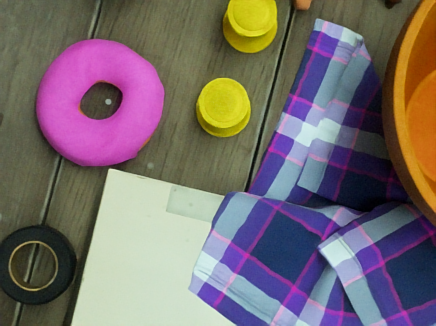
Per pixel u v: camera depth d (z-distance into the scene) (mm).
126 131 601
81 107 641
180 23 644
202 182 639
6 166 640
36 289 615
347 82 632
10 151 640
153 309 573
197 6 645
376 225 565
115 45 610
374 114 622
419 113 634
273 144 637
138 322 572
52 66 612
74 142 602
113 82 611
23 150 640
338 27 641
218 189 639
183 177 639
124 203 575
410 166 449
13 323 636
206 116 589
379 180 603
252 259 572
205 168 640
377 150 608
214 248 572
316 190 628
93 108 641
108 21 644
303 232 568
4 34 644
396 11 646
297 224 569
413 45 495
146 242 574
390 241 555
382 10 646
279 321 569
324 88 640
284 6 645
